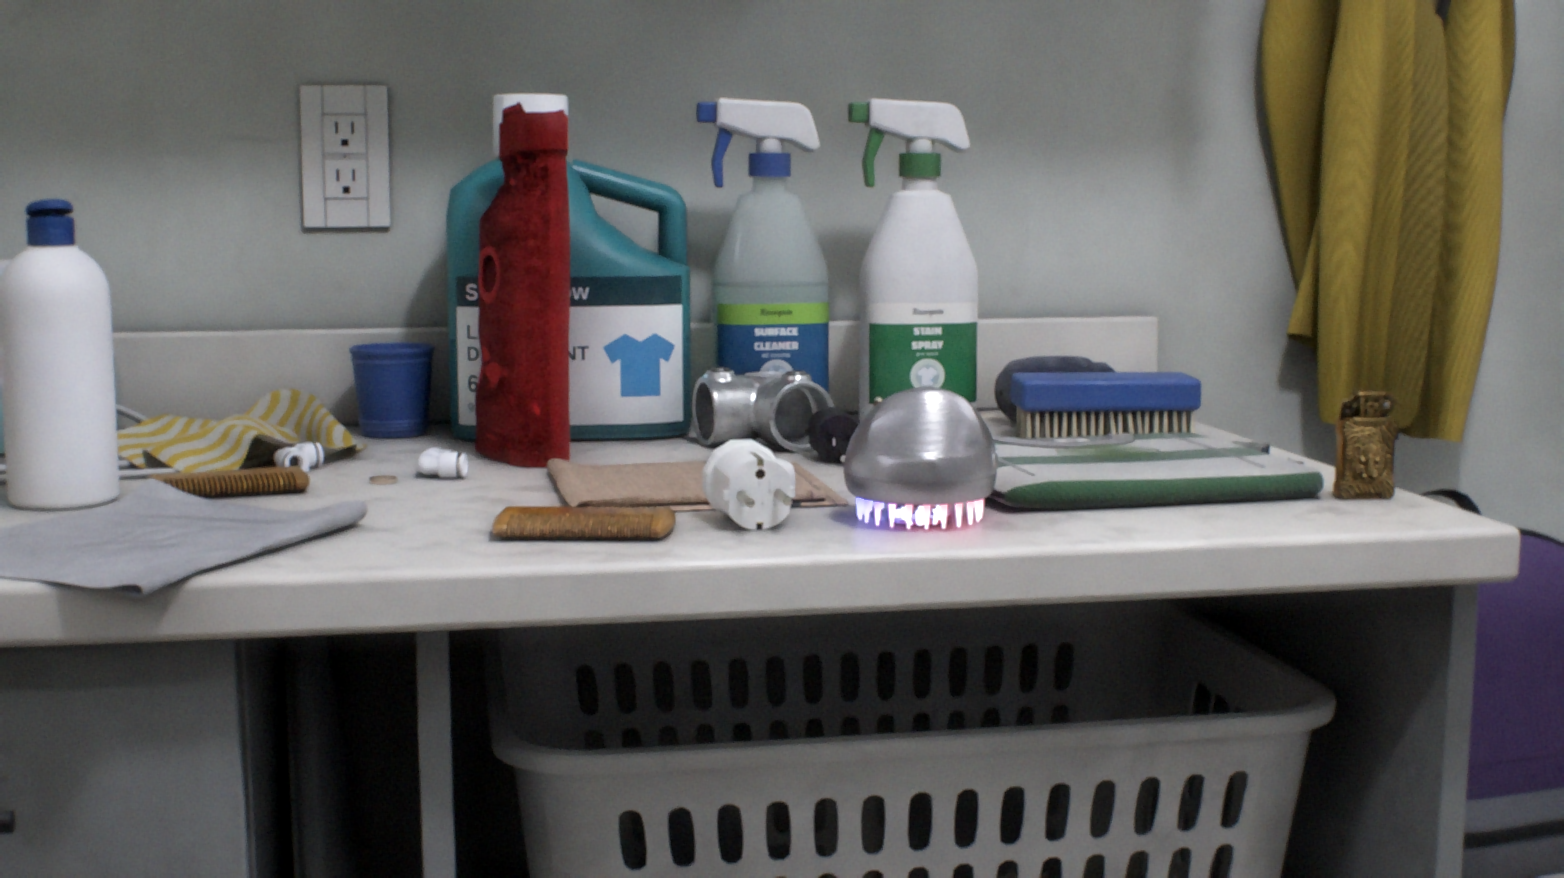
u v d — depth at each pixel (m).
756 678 1.498
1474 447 1.744
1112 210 1.647
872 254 1.498
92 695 0.984
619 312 1.434
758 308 1.483
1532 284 1.732
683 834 1.314
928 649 1.523
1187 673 1.452
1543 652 1.431
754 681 1.497
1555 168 1.720
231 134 1.504
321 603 0.974
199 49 1.490
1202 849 1.218
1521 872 1.412
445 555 1.020
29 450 1.146
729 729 1.495
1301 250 1.674
